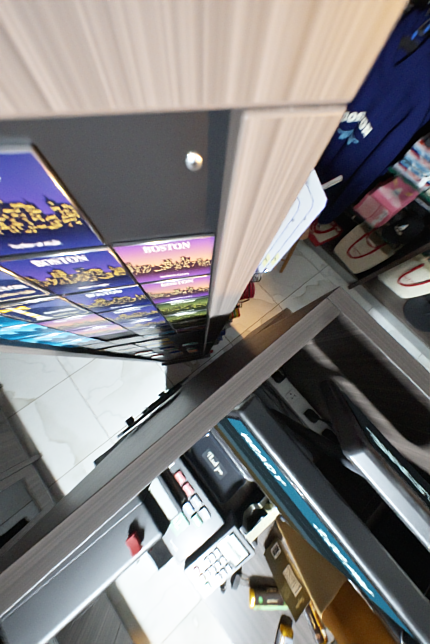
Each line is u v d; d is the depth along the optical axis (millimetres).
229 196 81
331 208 1424
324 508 230
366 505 389
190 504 486
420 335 1594
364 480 431
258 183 76
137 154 68
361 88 947
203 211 99
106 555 220
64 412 1387
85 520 176
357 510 392
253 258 134
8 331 204
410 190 1249
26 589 162
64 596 209
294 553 415
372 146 1083
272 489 342
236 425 287
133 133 62
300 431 389
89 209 85
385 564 224
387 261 1526
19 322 186
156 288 170
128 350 499
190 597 1173
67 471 1297
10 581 162
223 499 516
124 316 228
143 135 63
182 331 386
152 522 230
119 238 106
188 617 1149
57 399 1406
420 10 806
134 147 66
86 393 1429
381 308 1706
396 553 314
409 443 313
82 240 98
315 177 153
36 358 1469
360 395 337
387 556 228
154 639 1116
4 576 163
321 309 246
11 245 93
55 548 169
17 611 203
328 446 307
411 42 797
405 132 962
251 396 267
